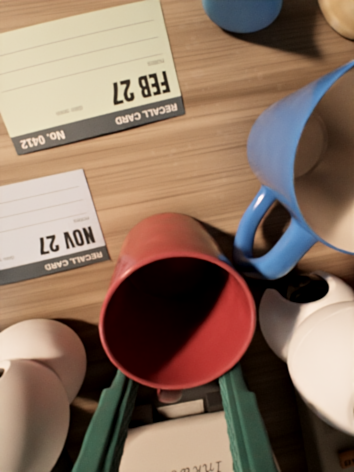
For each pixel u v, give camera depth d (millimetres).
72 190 213
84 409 265
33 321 215
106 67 193
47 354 195
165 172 218
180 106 206
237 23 182
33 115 197
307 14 200
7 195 208
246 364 271
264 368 275
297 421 297
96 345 249
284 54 205
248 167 223
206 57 200
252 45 201
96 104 198
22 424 147
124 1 187
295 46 204
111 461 107
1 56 186
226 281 195
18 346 193
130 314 193
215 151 217
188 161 217
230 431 126
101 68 193
